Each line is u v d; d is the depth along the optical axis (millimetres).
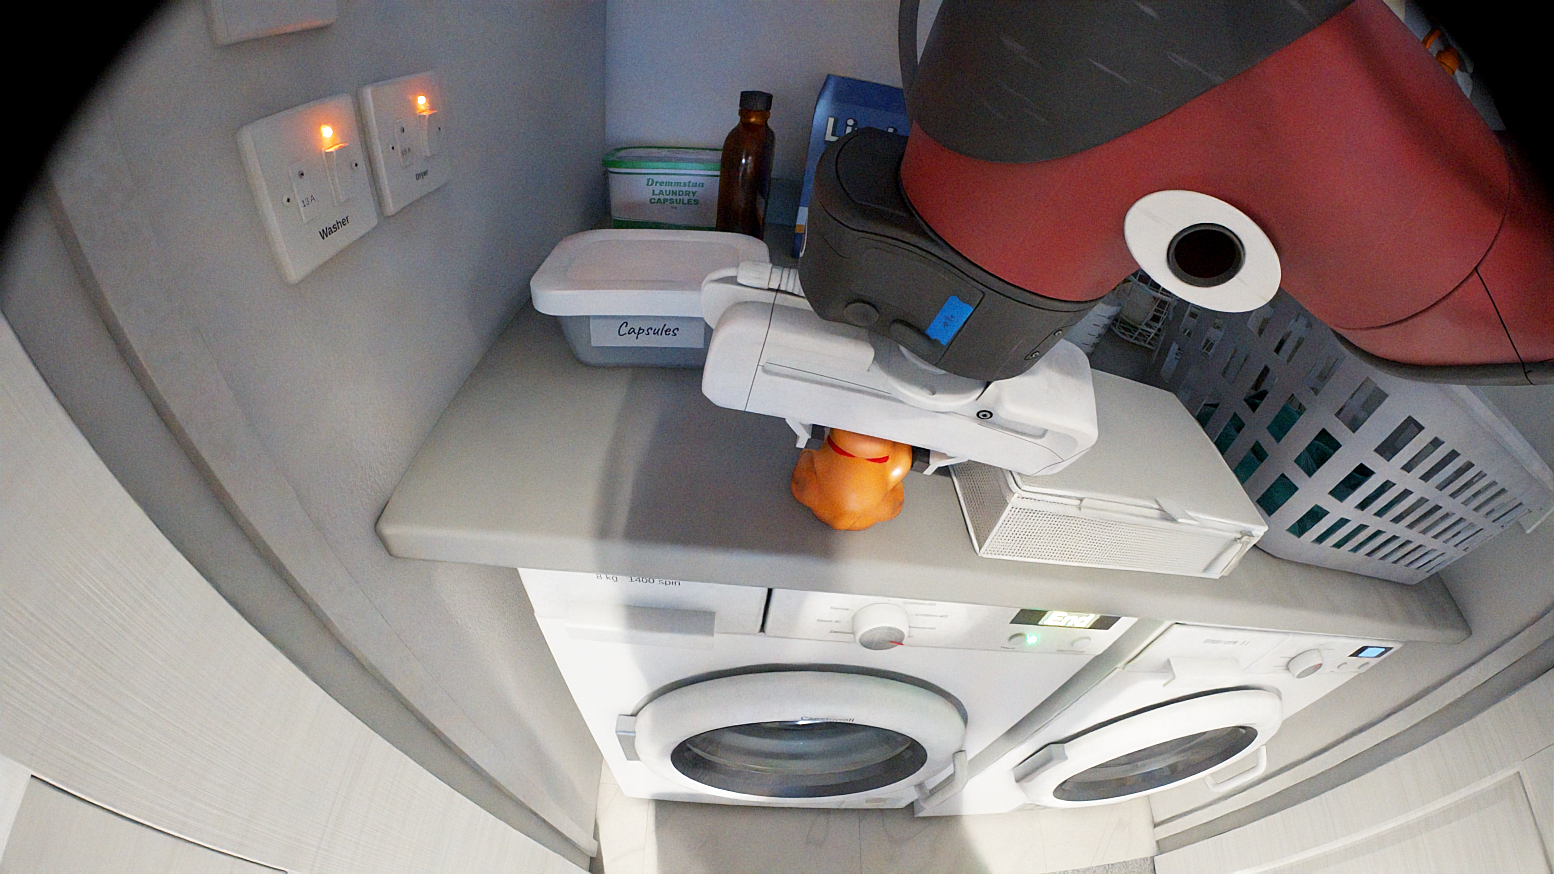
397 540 313
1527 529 360
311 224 177
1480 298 59
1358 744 648
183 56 70
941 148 113
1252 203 80
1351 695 687
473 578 472
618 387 414
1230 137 68
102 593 92
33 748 64
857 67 522
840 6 453
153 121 74
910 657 552
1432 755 484
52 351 71
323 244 191
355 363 255
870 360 220
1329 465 322
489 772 494
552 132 434
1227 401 424
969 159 108
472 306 385
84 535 84
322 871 208
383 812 270
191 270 123
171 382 123
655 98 552
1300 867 695
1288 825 747
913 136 124
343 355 242
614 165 494
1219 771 994
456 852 368
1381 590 447
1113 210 98
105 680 94
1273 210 79
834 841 1085
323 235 188
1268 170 70
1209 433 458
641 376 426
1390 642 527
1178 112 68
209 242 127
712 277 201
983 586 356
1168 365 581
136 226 84
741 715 564
